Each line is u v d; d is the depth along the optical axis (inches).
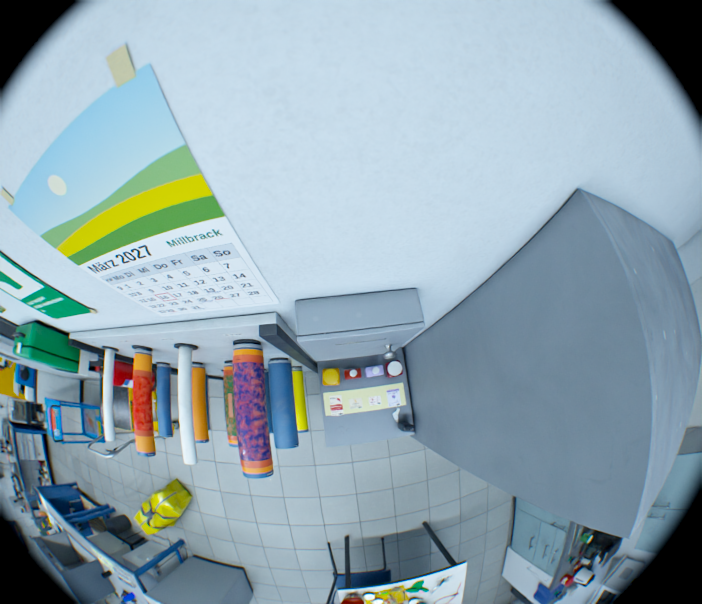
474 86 3.94
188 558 36.38
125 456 54.16
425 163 6.97
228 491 55.18
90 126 2.49
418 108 4.94
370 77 4.05
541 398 11.05
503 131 5.25
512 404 14.16
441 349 28.13
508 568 31.87
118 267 9.22
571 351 8.83
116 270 9.40
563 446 8.09
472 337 20.60
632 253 5.51
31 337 10.17
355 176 7.46
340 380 43.29
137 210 6.41
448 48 2.97
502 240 11.97
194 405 31.91
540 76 2.80
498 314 16.29
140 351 22.05
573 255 8.33
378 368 38.44
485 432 17.54
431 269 14.99
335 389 42.65
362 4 2.04
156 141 4.29
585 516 3.86
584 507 4.34
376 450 62.52
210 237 9.18
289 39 2.82
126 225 6.85
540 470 9.46
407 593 22.33
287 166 6.68
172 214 7.29
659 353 3.45
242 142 5.45
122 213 6.20
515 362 14.20
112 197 5.30
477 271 15.96
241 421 19.50
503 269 15.10
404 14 2.22
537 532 30.42
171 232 8.20
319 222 9.63
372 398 41.94
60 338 15.75
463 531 48.13
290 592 37.25
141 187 5.57
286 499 55.62
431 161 6.88
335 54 3.37
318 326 16.40
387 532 50.65
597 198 6.78
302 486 57.71
